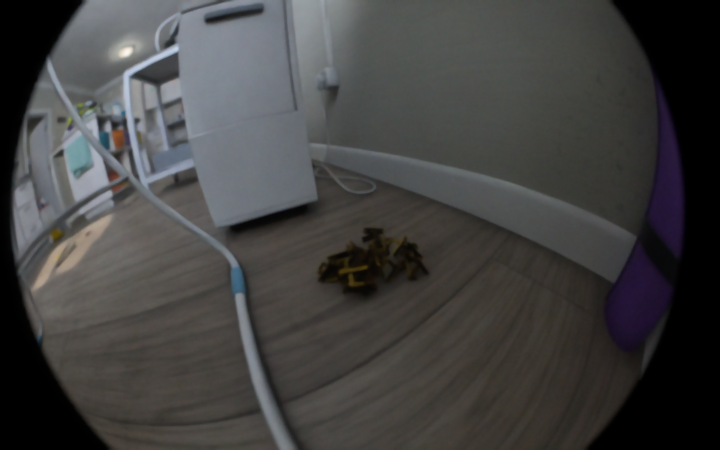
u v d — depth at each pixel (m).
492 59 0.220
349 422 0.101
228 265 0.296
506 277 0.206
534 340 0.120
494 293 0.190
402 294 0.220
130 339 0.134
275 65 0.290
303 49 0.765
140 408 0.057
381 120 0.522
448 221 0.349
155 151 2.713
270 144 0.343
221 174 0.322
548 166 0.209
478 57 0.239
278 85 0.307
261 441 0.079
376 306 0.209
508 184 0.279
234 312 0.209
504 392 0.090
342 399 0.120
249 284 0.255
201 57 0.225
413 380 0.128
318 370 0.146
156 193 1.007
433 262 0.260
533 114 0.203
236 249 0.338
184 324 0.182
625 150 0.077
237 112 0.296
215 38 0.221
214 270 0.285
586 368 0.055
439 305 0.196
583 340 0.083
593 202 0.148
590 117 0.119
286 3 0.240
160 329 0.166
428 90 0.360
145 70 0.628
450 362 0.135
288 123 0.342
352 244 0.274
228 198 0.343
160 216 0.565
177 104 2.978
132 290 0.222
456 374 0.122
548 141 0.197
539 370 0.090
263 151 0.342
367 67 0.484
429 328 0.173
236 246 0.347
